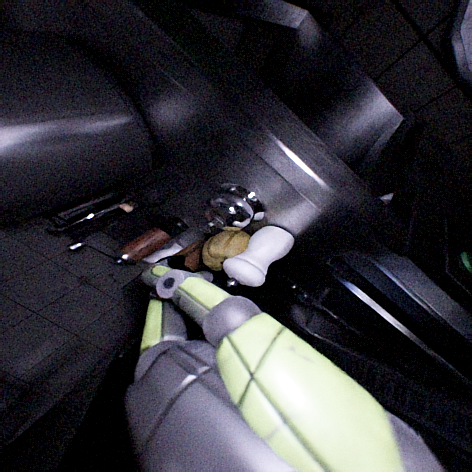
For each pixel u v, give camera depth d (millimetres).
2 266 499
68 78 139
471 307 165
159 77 137
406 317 232
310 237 197
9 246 519
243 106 112
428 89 522
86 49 154
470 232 295
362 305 498
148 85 149
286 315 692
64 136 146
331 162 137
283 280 694
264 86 131
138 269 643
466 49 334
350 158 618
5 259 506
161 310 74
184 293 67
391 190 261
